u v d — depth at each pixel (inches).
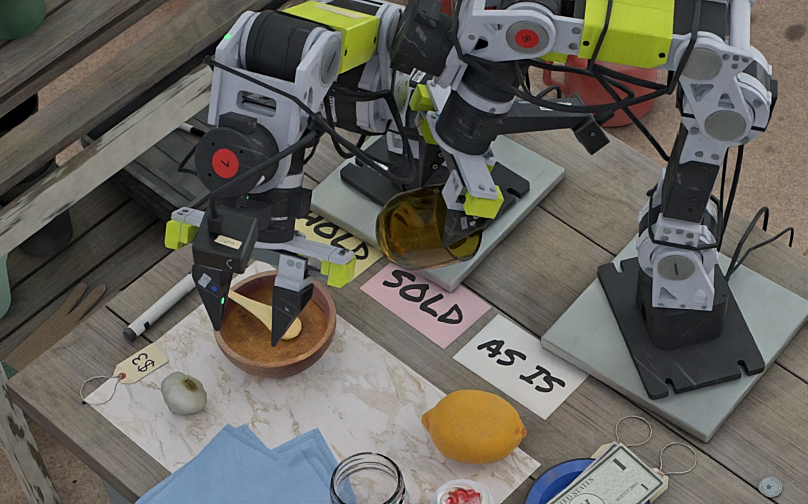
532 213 74.38
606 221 74.07
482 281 72.31
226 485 66.50
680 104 58.97
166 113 91.21
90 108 89.38
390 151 72.07
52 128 88.62
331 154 76.48
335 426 68.26
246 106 54.66
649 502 65.44
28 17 80.88
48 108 89.43
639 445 67.59
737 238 73.44
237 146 52.77
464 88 59.08
